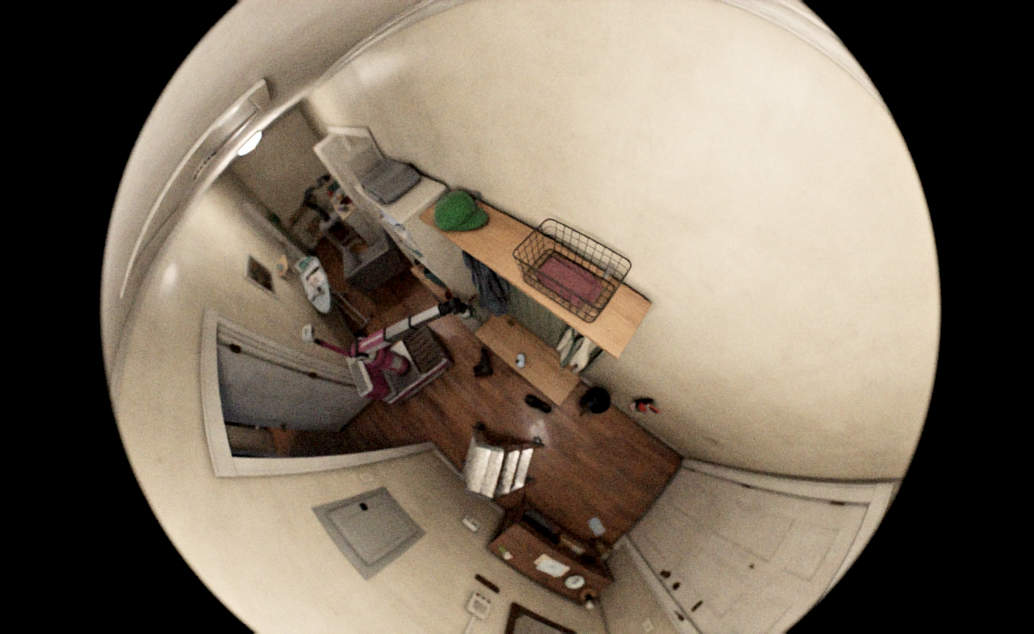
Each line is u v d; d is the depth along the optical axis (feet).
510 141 1.933
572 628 1.792
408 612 1.165
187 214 1.683
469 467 5.345
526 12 0.714
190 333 1.382
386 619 0.871
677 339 2.462
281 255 7.161
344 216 8.883
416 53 1.383
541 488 6.310
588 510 5.789
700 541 2.670
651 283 2.161
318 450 7.118
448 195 2.872
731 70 0.431
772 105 0.406
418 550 2.550
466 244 2.858
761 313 1.297
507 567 3.353
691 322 2.080
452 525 3.886
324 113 4.553
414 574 1.957
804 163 0.461
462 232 2.955
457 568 2.624
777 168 0.618
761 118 0.506
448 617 1.382
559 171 1.886
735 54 0.344
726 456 3.593
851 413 0.620
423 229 3.767
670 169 1.177
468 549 3.361
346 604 0.763
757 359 1.584
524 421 7.322
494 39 1.005
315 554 1.154
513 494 6.295
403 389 7.298
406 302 9.695
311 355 5.036
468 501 5.351
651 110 0.941
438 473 5.719
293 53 0.461
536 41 0.908
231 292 3.023
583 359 3.754
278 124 5.885
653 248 1.820
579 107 1.232
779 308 1.120
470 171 2.799
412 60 1.494
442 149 2.748
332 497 2.295
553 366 6.486
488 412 7.552
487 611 1.765
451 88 1.678
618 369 4.640
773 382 1.522
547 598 2.681
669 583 2.186
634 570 3.356
